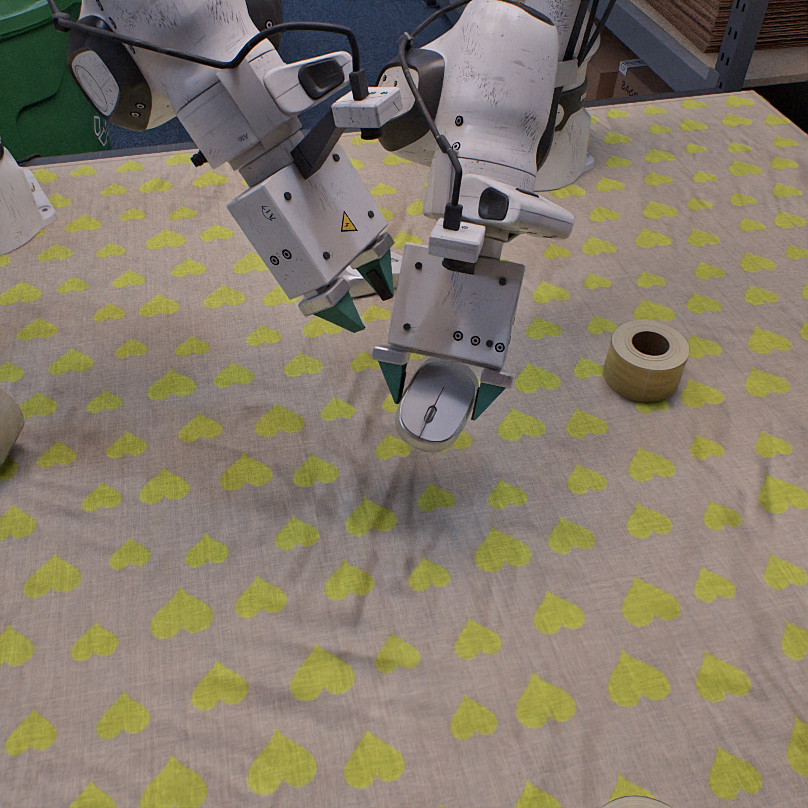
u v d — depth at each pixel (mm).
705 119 1318
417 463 797
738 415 847
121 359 901
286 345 920
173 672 643
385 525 744
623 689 635
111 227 1086
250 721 615
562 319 956
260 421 836
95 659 650
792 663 652
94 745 602
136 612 680
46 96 1764
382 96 533
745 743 606
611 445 816
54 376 881
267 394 864
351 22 3460
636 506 762
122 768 590
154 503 760
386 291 673
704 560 720
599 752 601
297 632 668
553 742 606
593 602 689
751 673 645
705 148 1250
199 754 598
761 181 1182
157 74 565
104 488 773
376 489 774
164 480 780
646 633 669
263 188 567
